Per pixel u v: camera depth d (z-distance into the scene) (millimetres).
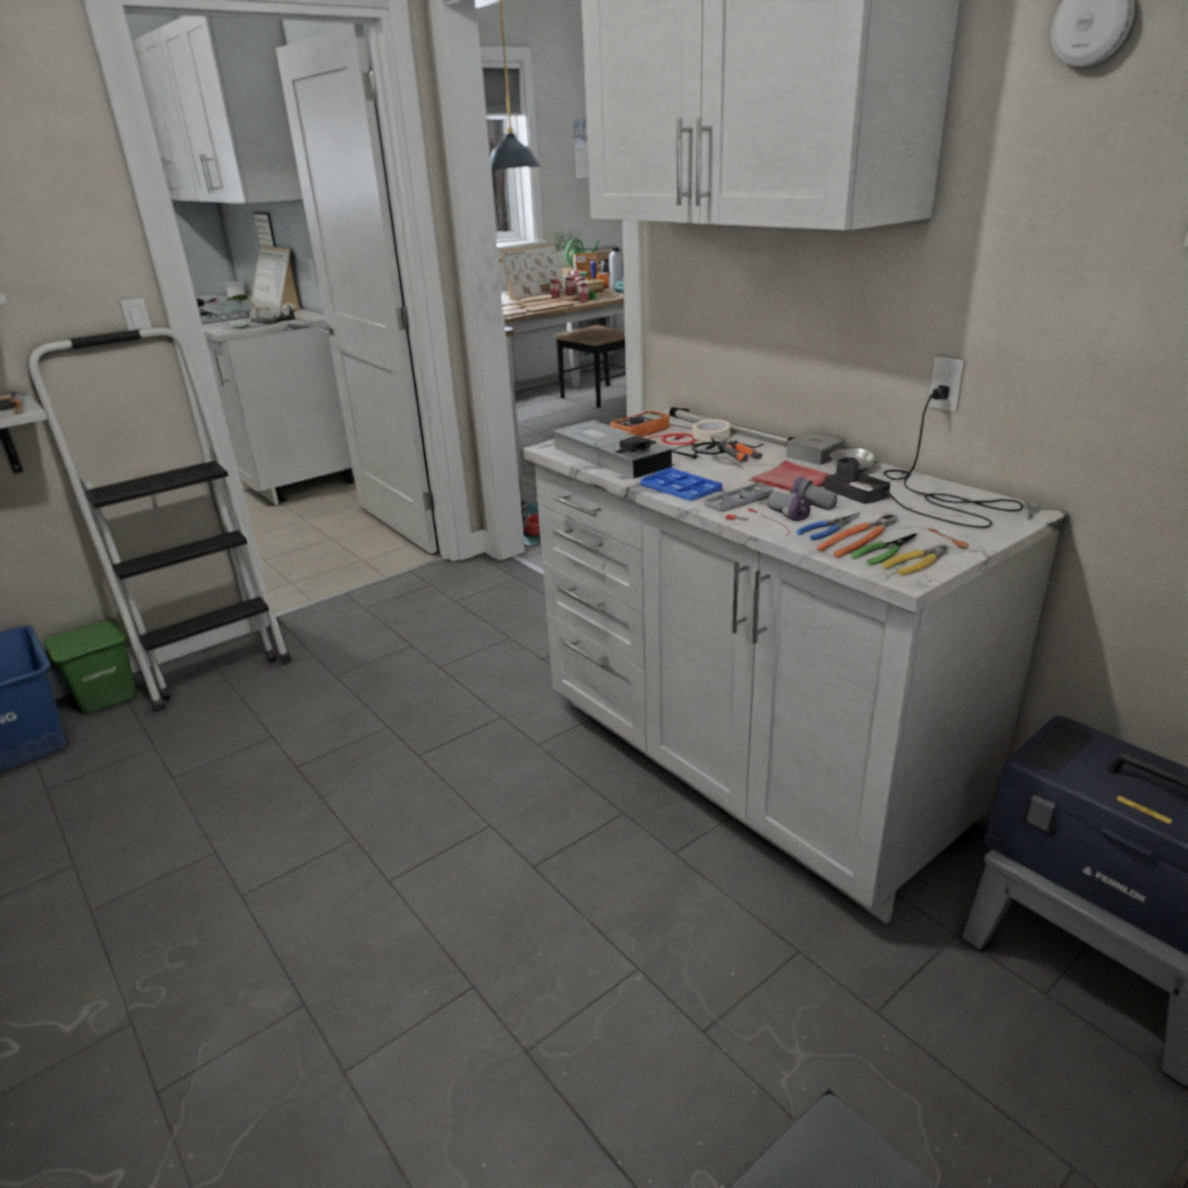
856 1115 1606
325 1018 1839
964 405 1921
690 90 1859
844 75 1579
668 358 2610
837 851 1946
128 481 2790
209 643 3274
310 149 3631
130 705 2945
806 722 1888
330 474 5012
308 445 4593
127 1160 1593
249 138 3932
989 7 1625
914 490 1943
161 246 2728
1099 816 1614
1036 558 1816
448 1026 1810
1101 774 1684
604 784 2476
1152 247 1546
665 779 2485
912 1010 1798
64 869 2264
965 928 1929
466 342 3498
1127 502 1719
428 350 3445
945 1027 1761
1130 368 1637
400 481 3981
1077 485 1785
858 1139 1565
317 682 3023
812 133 1677
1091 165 1579
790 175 1745
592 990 1873
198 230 5207
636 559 2168
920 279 1906
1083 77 1544
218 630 3279
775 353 2287
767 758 2019
